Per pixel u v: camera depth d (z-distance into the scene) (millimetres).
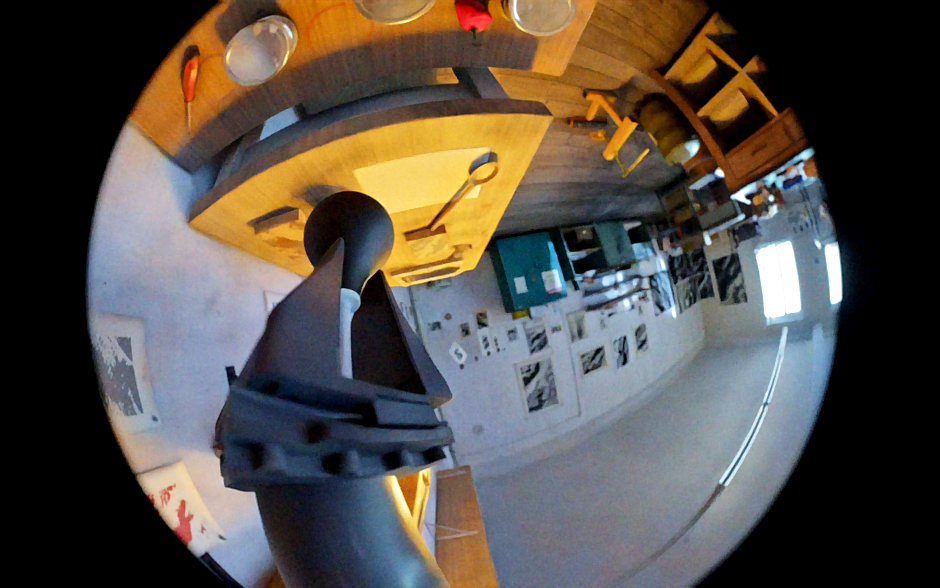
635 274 3939
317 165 227
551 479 2419
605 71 668
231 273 298
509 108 228
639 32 320
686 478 1072
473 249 787
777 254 1326
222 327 252
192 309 182
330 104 553
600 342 3618
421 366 86
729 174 437
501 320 3531
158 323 101
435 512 1094
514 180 397
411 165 294
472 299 3546
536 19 111
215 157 212
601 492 1739
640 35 337
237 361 272
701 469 1005
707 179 1499
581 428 3293
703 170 916
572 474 2356
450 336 3422
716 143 438
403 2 81
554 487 2218
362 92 560
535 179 1864
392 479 57
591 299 3736
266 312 401
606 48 508
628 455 2177
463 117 224
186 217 165
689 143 674
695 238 1890
